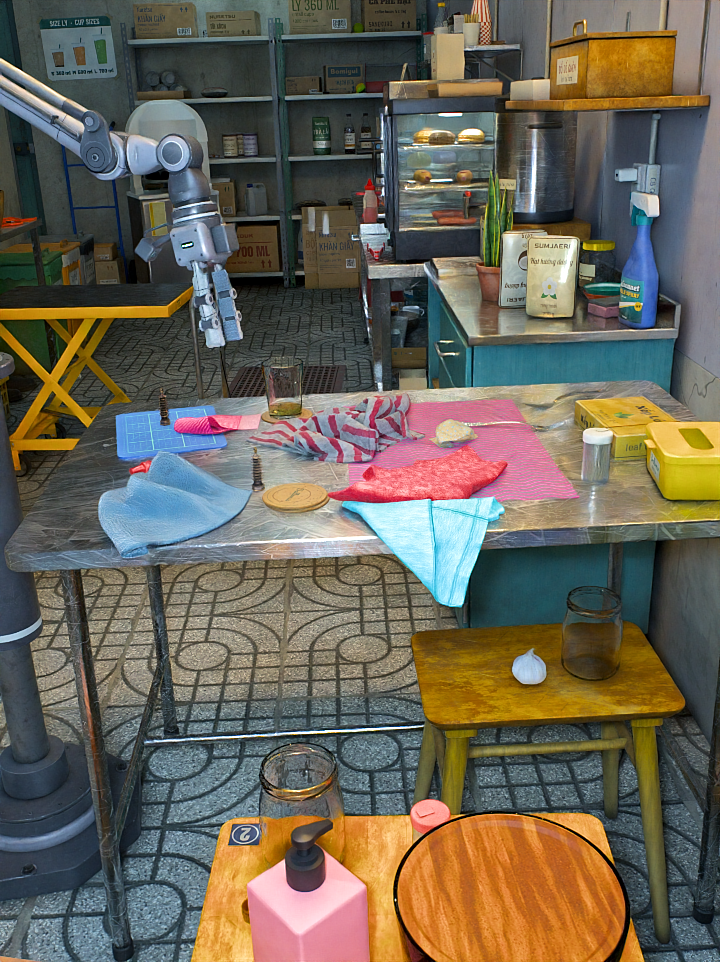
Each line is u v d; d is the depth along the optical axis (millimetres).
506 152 2568
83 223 7238
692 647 2037
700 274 1906
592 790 1848
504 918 829
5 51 6812
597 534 1232
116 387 3785
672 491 1284
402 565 2770
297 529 1243
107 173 1267
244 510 1307
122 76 6868
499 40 3999
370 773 1915
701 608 1976
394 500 1264
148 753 1996
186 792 1879
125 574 2771
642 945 1508
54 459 3710
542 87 2140
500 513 1260
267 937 824
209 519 1255
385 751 1979
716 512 1253
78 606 1286
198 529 1239
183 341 5527
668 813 1783
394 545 1205
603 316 2090
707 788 1463
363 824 1071
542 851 902
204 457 1511
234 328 1336
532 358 2001
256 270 7005
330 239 6877
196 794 1872
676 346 2058
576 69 1878
